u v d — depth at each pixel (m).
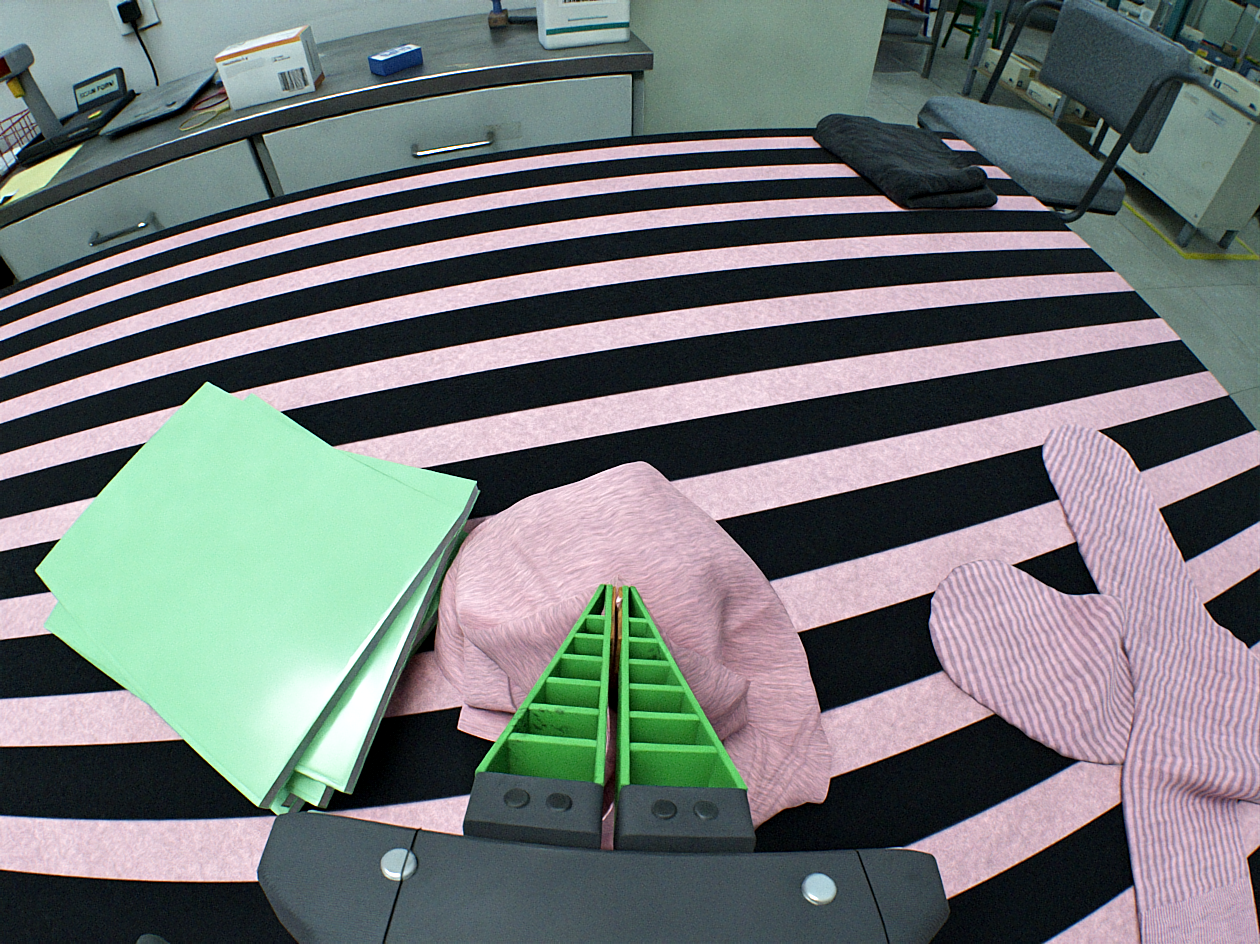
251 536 0.285
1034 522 0.338
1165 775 0.222
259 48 0.621
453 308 0.461
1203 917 0.181
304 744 0.229
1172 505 0.342
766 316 0.452
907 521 0.341
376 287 0.483
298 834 0.081
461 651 0.286
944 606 0.302
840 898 0.077
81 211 0.664
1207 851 0.201
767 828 0.244
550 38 0.724
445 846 0.083
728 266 0.492
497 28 0.831
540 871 0.081
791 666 0.276
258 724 0.228
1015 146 1.401
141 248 0.562
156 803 0.237
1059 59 1.450
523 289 0.474
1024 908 0.208
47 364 0.447
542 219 0.540
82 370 0.438
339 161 0.751
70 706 0.263
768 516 0.345
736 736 0.257
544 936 0.070
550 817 0.096
